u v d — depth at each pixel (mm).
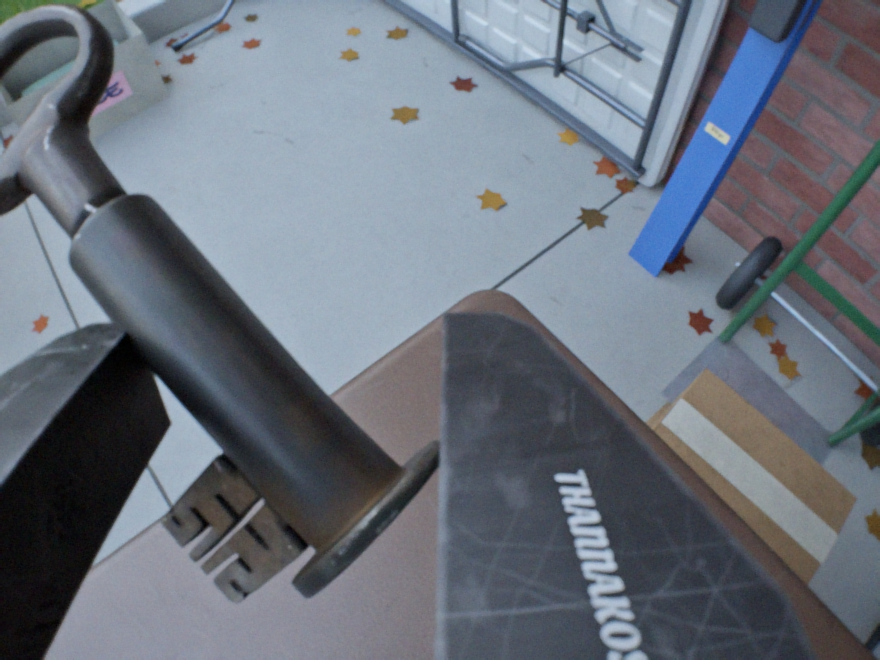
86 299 1261
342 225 1367
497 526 57
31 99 1320
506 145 1507
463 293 1270
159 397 106
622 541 54
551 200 1409
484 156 1485
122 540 988
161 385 1153
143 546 336
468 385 78
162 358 93
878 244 1017
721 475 671
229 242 1342
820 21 867
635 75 1214
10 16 1928
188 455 1079
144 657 301
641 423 383
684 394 741
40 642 64
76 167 102
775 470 672
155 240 97
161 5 1723
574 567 52
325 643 311
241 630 313
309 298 1263
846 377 1163
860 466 1057
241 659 305
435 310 1248
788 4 716
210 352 93
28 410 75
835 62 890
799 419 1110
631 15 1105
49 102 103
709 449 687
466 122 1552
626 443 67
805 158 1060
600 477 62
